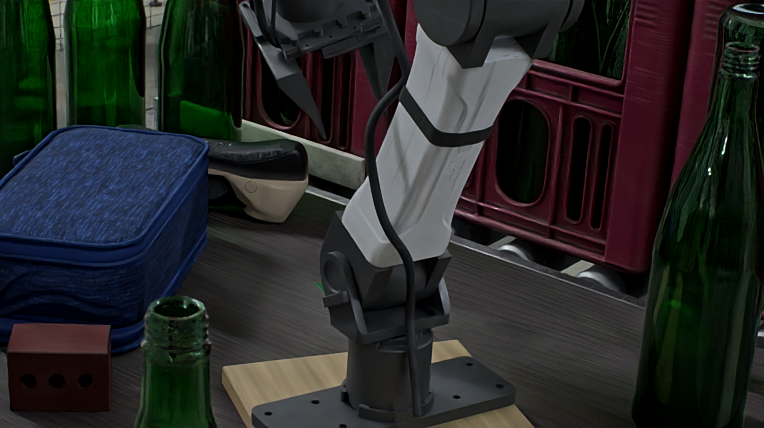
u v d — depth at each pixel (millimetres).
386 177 1110
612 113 1455
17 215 1294
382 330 1155
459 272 1497
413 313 1155
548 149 1513
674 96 1423
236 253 1509
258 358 1315
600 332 1395
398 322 1178
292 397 1203
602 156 1487
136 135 1491
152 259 1316
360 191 1136
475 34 980
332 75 1696
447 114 1038
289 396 1224
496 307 1431
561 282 1489
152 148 1456
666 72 1411
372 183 1093
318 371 1265
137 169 1405
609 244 1493
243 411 1212
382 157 1110
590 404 1273
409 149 1080
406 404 1178
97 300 1268
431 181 1083
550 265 1577
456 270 1501
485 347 1356
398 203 1102
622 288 1517
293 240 1546
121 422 1205
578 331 1395
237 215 1596
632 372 1329
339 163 1660
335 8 1248
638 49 1416
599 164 1487
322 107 1698
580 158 1532
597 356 1352
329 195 1668
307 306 1411
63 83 4000
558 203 1529
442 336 1371
